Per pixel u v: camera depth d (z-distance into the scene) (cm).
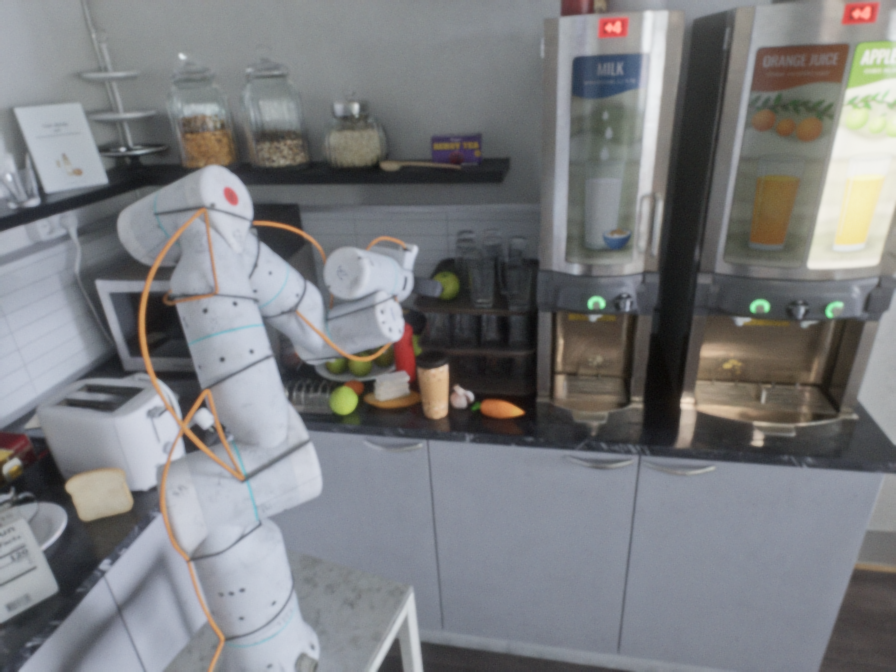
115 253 187.0
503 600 164.3
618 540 147.3
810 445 129.7
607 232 121.0
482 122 166.6
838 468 125.9
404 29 159.9
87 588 104.9
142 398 124.4
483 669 178.5
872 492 128.3
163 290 161.0
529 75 159.1
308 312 106.4
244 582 81.4
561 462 140.1
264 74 155.6
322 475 156.3
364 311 109.6
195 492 74.6
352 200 184.0
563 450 138.5
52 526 114.6
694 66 139.4
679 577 148.8
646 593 153.3
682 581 149.2
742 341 142.5
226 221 81.7
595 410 138.1
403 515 157.2
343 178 159.6
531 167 169.6
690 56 144.8
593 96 110.6
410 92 166.7
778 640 151.9
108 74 162.1
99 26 174.9
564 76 112.0
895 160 107.6
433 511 156.1
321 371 167.0
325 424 146.9
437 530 157.2
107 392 131.1
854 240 113.7
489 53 158.6
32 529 115.3
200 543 77.5
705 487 135.7
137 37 174.2
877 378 176.6
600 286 125.5
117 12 172.1
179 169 177.8
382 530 161.1
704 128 126.0
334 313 113.1
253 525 84.2
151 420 124.0
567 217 122.7
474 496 149.7
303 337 109.9
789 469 129.6
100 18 173.8
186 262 79.9
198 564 80.1
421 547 161.1
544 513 147.9
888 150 106.6
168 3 168.3
